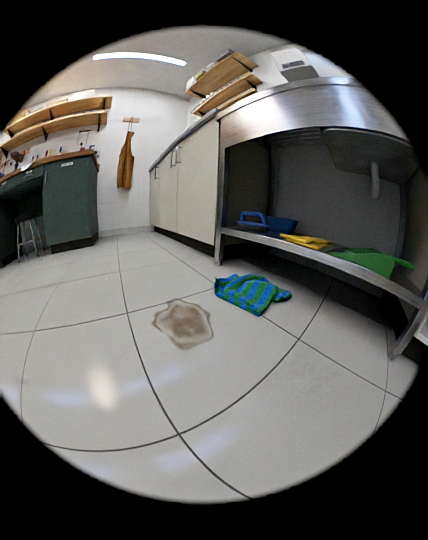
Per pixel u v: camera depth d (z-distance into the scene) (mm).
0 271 358
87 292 418
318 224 664
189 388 184
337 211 542
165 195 1204
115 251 920
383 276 156
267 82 430
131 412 122
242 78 460
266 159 746
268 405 142
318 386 146
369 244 409
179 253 910
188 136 730
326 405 101
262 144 673
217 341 291
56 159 533
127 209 1620
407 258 160
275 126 284
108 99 641
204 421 127
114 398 137
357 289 473
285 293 441
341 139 182
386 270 147
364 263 206
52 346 177
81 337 238
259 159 713
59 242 833
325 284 544
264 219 542
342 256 263
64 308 311
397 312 171
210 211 707
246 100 301
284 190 799
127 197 1563
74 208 836
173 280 561
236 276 572
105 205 1437
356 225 460
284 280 588
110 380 167
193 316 369
